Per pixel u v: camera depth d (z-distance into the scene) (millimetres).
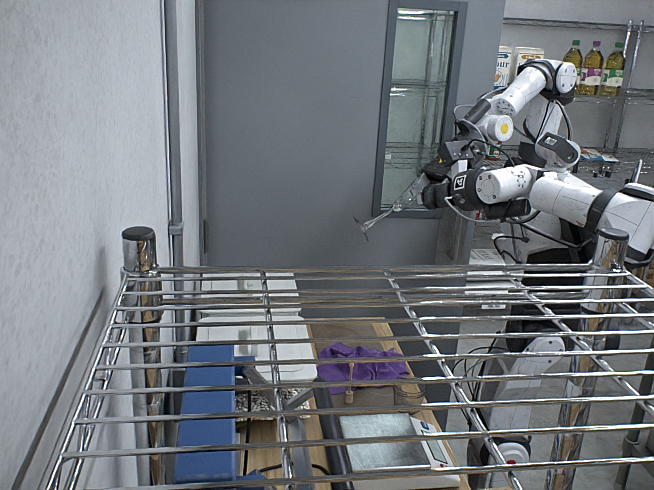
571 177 1613
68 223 386
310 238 2132
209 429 821
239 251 2125
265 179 2047
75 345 403
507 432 315
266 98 1957
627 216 1062
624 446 2460
